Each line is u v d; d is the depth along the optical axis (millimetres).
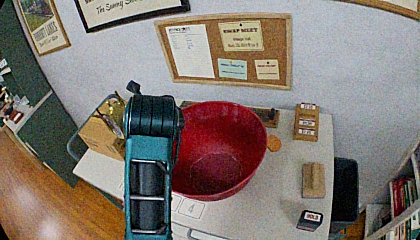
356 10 414
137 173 236
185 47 708
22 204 1505
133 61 854
